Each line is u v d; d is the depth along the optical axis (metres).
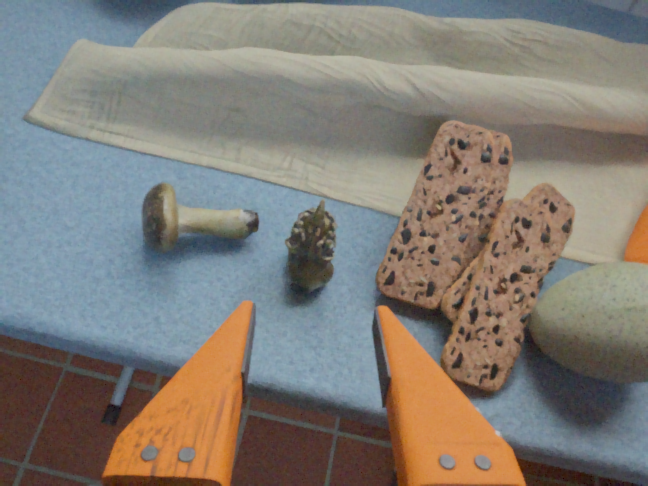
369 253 0.266
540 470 1.069
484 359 0.233
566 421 0.237
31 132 0.273
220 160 0.280
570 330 0.219
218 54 0.266
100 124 0.278
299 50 0.309
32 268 0.238
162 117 0.282
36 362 1.038
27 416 0.988
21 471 0.945
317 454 1.029
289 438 1.036
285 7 0.303
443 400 0.145
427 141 0.305
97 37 0.312
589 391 0.246
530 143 0.316
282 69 0.265
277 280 0.252
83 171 0.266
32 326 0.228
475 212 0.248
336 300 0.251
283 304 0.246
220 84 0.266
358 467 1.027
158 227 0.223
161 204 0.226
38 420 0.988
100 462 0.969
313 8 0.305
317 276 0.238
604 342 0.211
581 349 0.217
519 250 0.244
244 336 0.167
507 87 0.281
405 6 0.364
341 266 0.260
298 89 0.268
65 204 0.256
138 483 0.120
